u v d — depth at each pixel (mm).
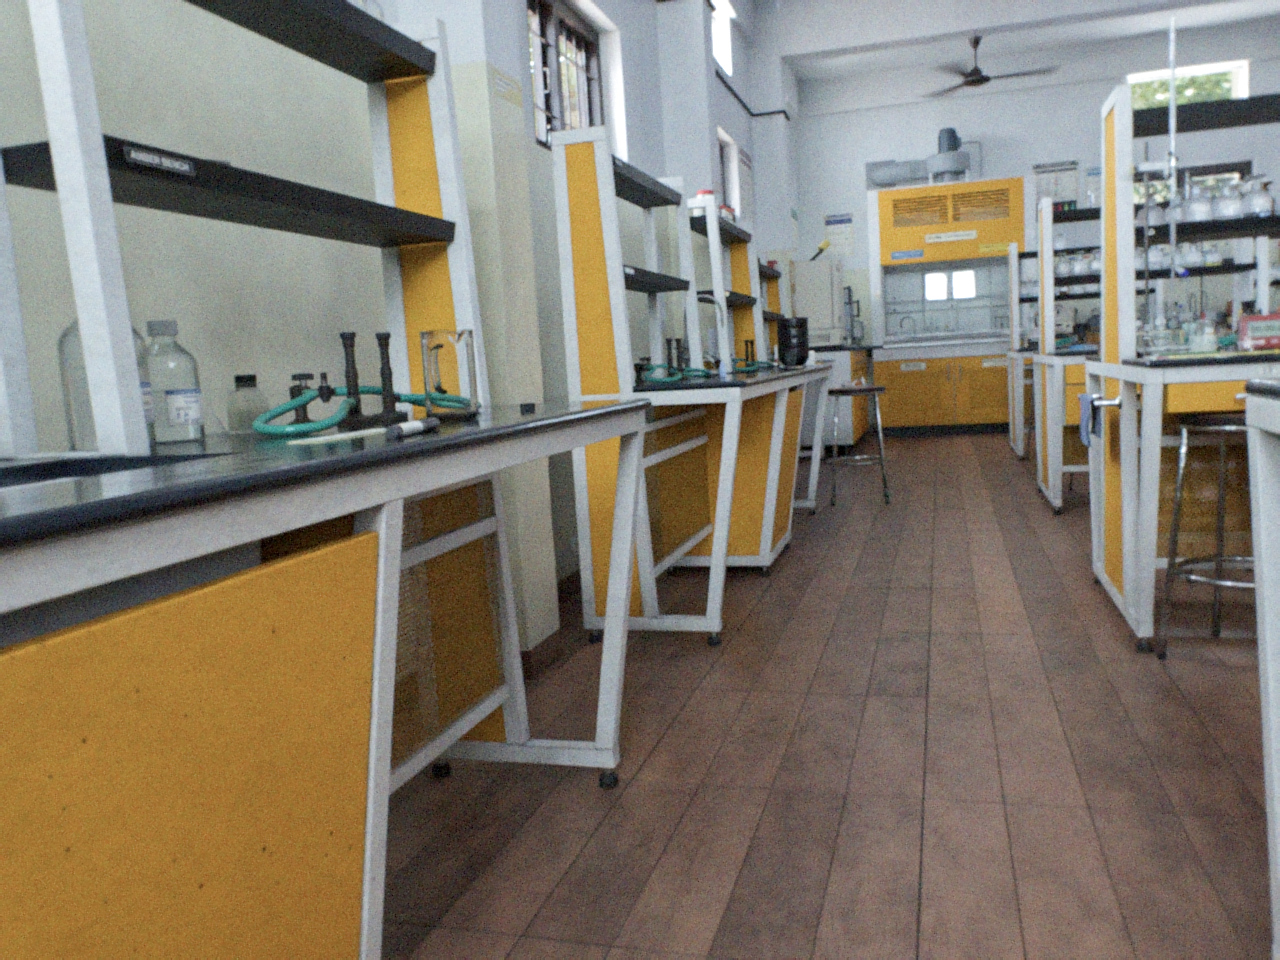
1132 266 2943
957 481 6539
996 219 9407
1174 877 1657
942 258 9580
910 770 2136
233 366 2092
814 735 2362
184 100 1975
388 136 2092
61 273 1688
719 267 4533
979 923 1559
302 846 1029
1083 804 1934
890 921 1579
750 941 1548
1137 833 1810
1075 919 1555
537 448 1502
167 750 819
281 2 1609
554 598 3100
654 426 3314
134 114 1851
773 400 3981
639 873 1774
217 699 872
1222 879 1642
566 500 3914
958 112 10123
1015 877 1687
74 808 733
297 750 998
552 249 3839
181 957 868
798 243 10601
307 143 2358
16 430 1235
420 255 2110
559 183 3097
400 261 2124
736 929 1583
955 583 3770
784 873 1744
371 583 1095
